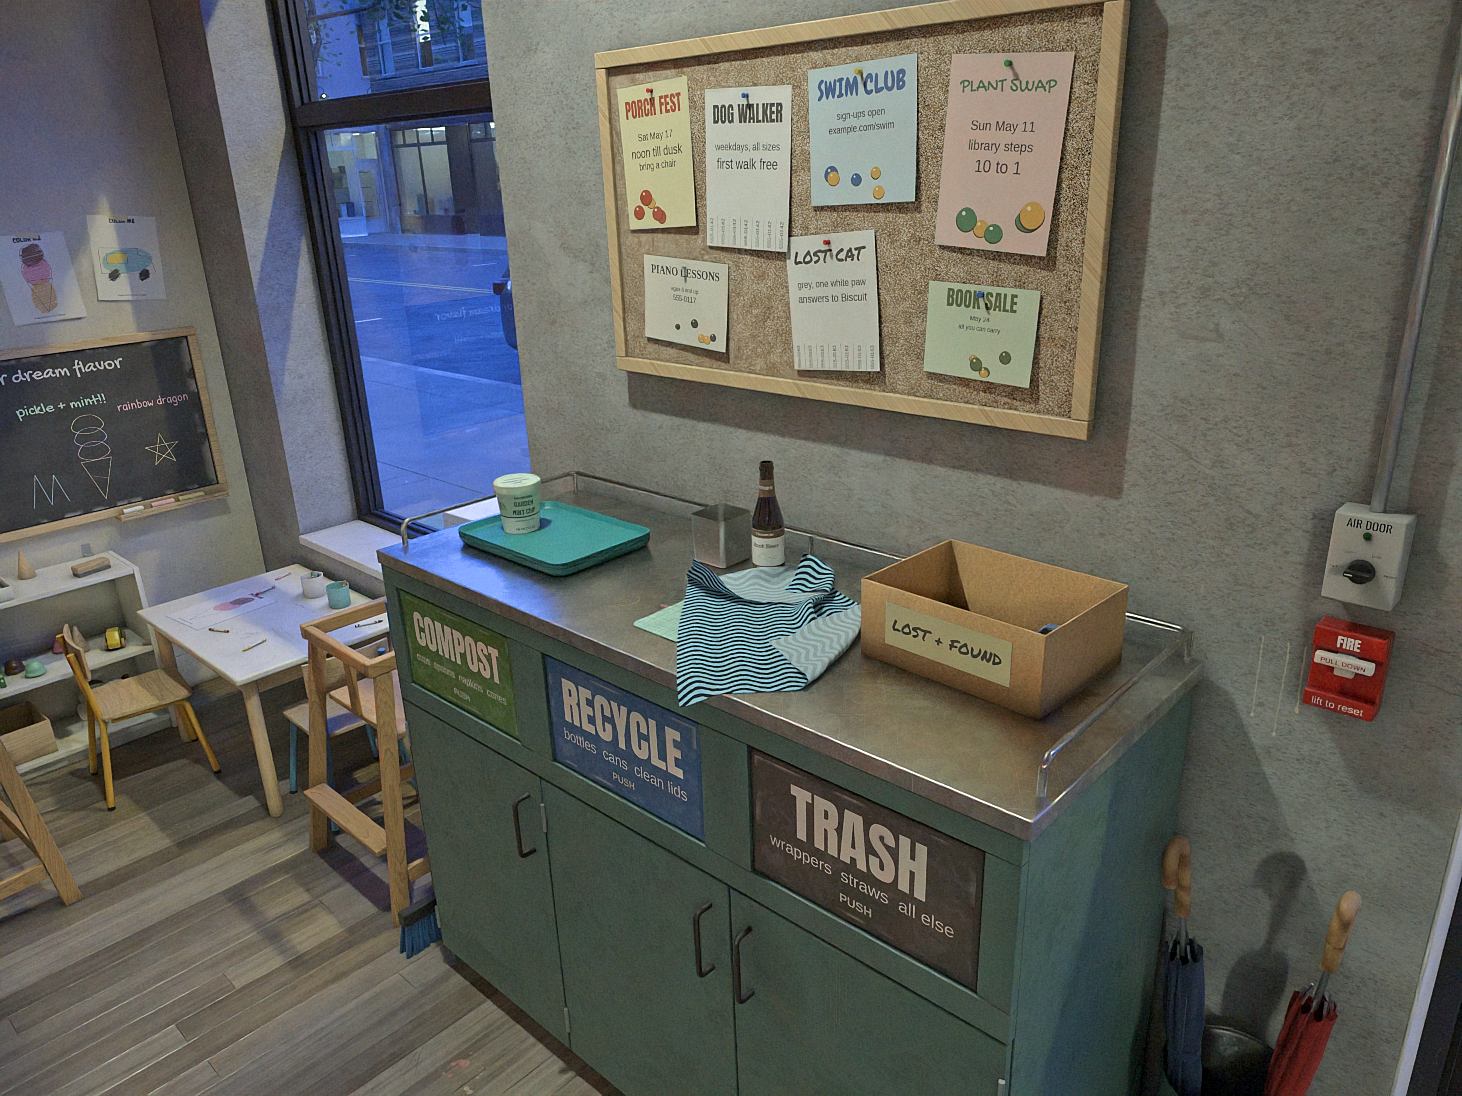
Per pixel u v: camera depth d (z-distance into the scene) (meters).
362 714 2.784
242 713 3.858
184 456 3.857
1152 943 1.765
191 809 3.278
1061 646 1.445
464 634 2.063
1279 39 1.321
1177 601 1.621
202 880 2.942
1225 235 1.428
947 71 1.609
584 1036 2.186
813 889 1.549
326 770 2.989
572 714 1.872
